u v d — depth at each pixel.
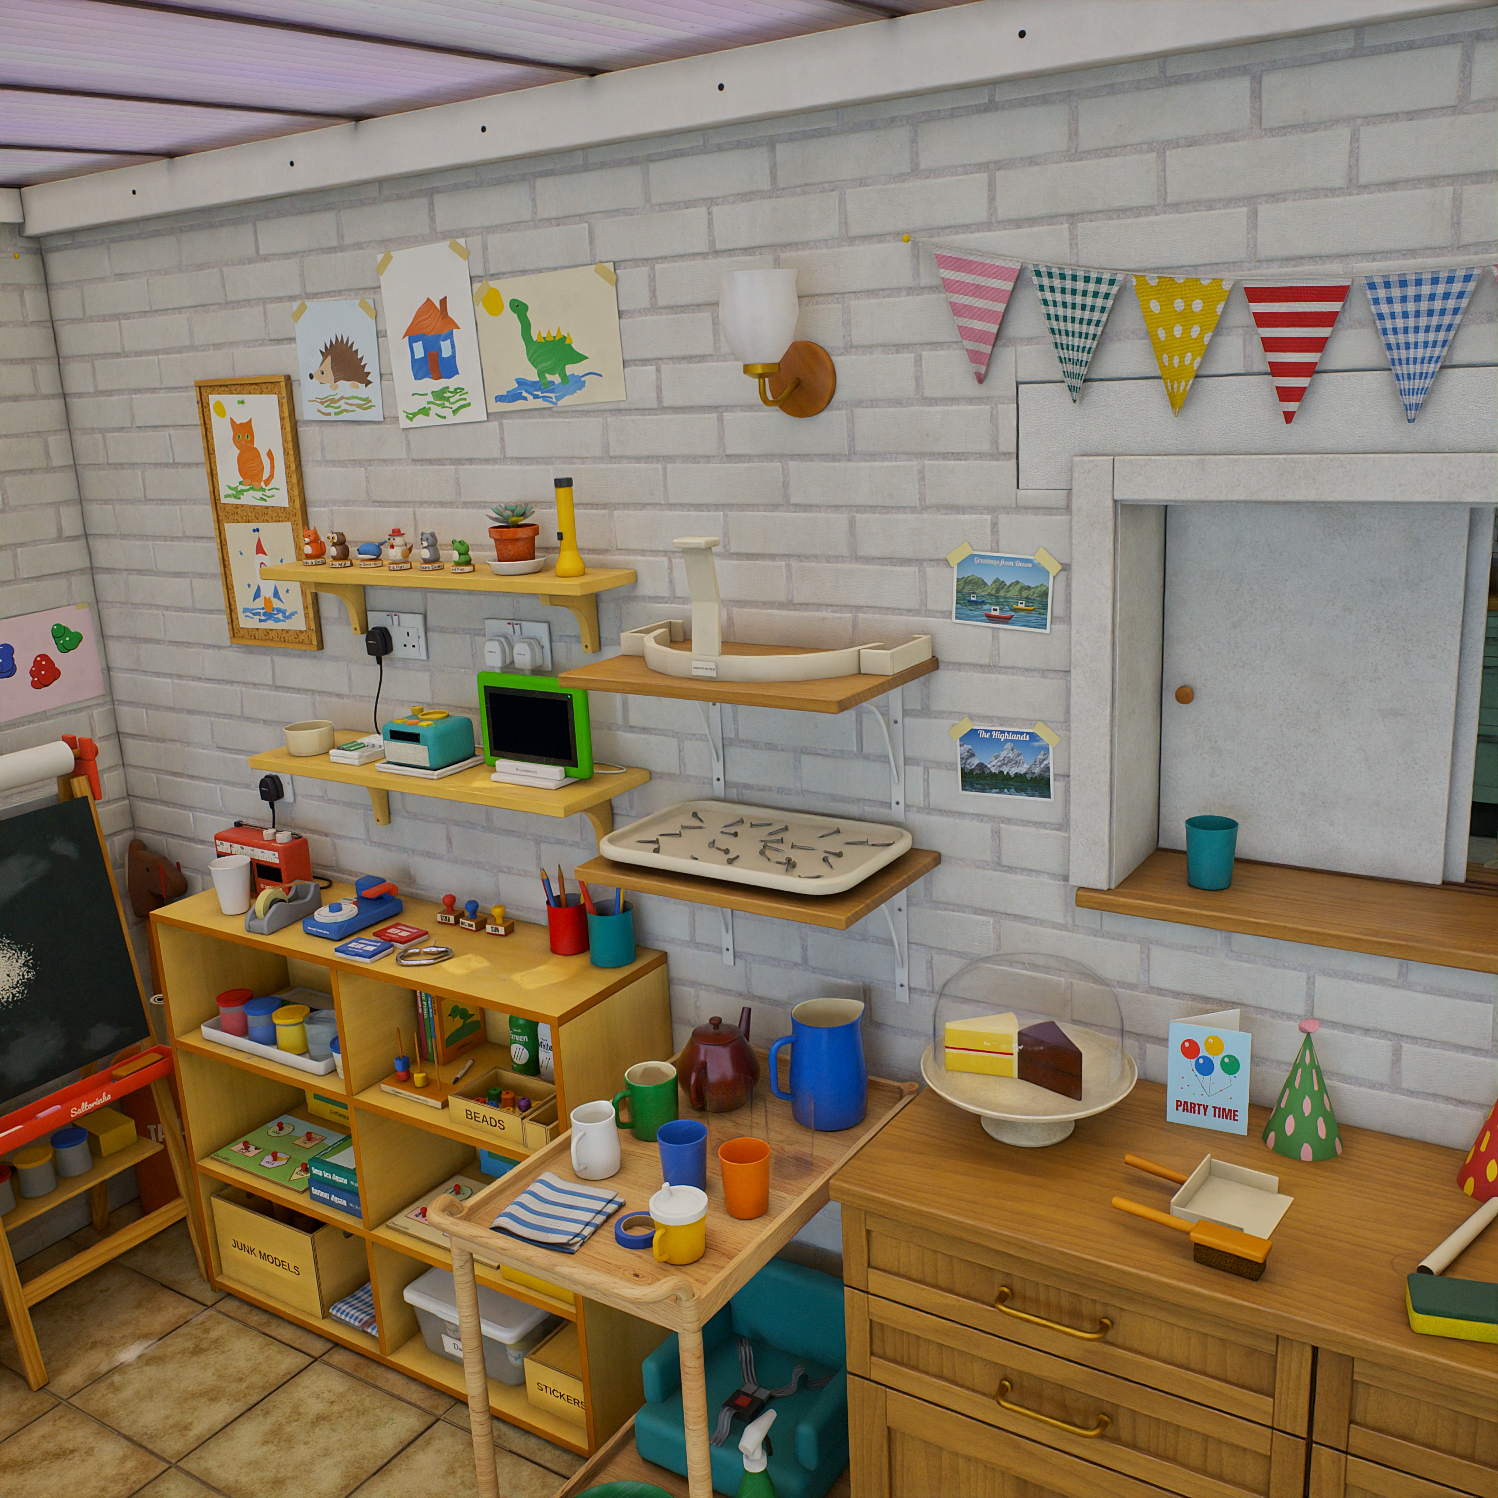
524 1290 2.527
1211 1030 1.921
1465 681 1.941
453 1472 2.540
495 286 2.403
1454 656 1.921
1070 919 2.110
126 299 2.929
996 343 1.965
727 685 1.999
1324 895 1.994
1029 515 1.998
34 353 3.050
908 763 2.196
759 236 2.118
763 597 2.265
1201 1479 1.703
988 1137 1.964
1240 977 1.988
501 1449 2.589
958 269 1.948
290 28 1.701
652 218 2.210
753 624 2.287
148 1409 2.735
